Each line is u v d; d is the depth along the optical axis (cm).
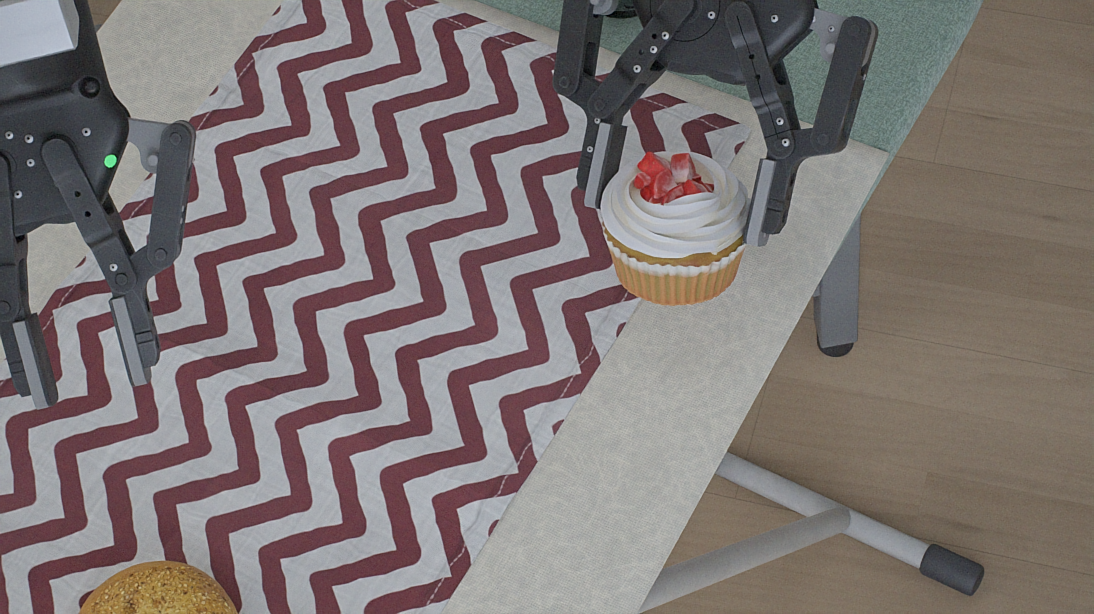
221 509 104.5
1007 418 205.1
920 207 217.9
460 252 110.7
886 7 116.5
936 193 218.5
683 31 101.4
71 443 107.1
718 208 101.0
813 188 111.0
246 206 113.4
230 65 118.4
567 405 105.7
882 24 115.9
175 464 106.0
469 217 111.7
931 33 115.3
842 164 111.5
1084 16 228.1
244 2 120.6
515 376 106.8
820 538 190.5
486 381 106.8
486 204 112.1
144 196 114.3
